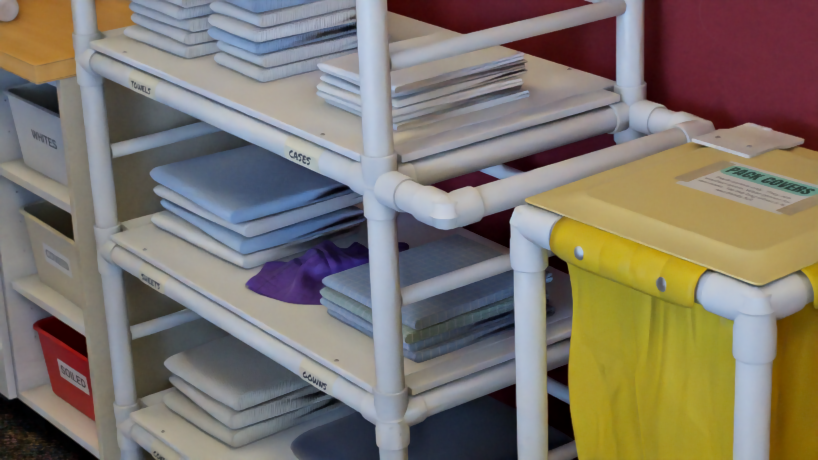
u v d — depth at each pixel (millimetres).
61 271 3559
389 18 3208
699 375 2218
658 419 2296
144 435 3367
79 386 3630
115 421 3504
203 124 3358
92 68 3140
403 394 2623
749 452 2120
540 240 2304
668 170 2397
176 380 3388
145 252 3187
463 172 2585
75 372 3622
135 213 3406
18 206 3659
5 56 3287
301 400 3309
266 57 2858
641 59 2733
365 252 3107
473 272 2658
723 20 2672
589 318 2361
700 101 2754
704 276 2113
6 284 3690
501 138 2624
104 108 3214
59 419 3655
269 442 3274
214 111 2825
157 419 3376
